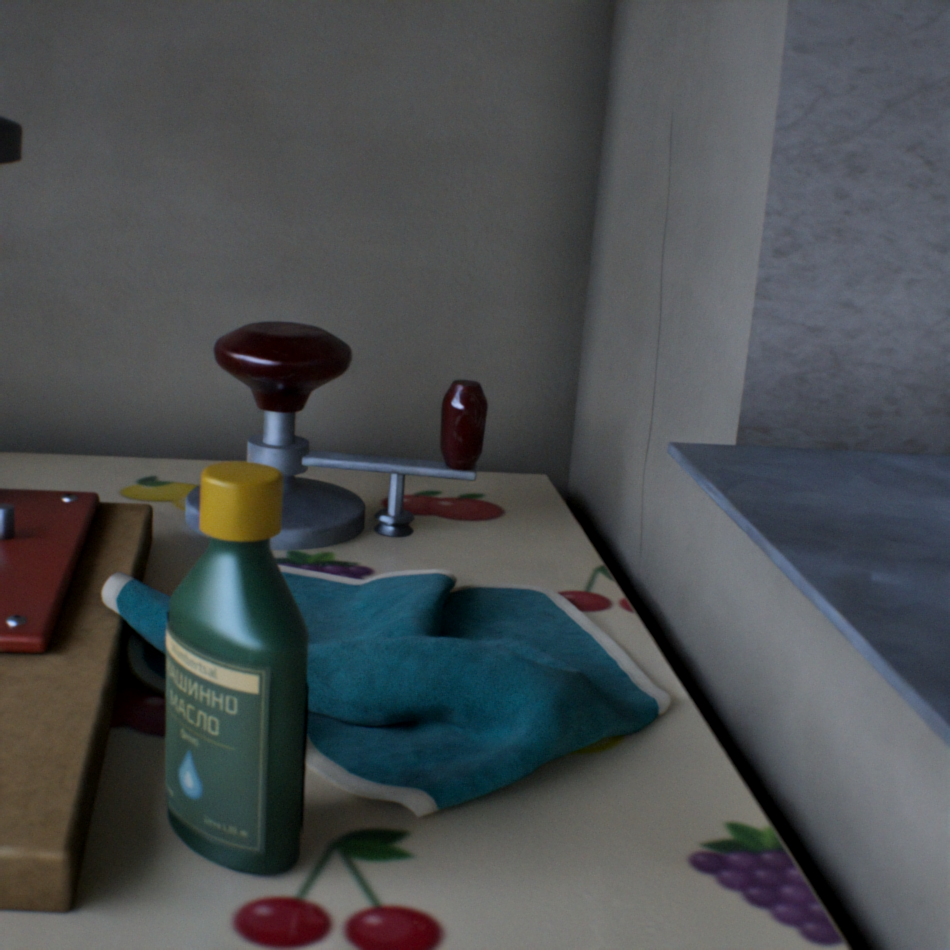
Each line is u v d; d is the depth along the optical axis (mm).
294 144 825
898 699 432
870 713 451
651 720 547
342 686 520
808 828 496
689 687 642
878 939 433
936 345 595
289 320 855
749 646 567
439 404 883
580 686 517
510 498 825
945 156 571
